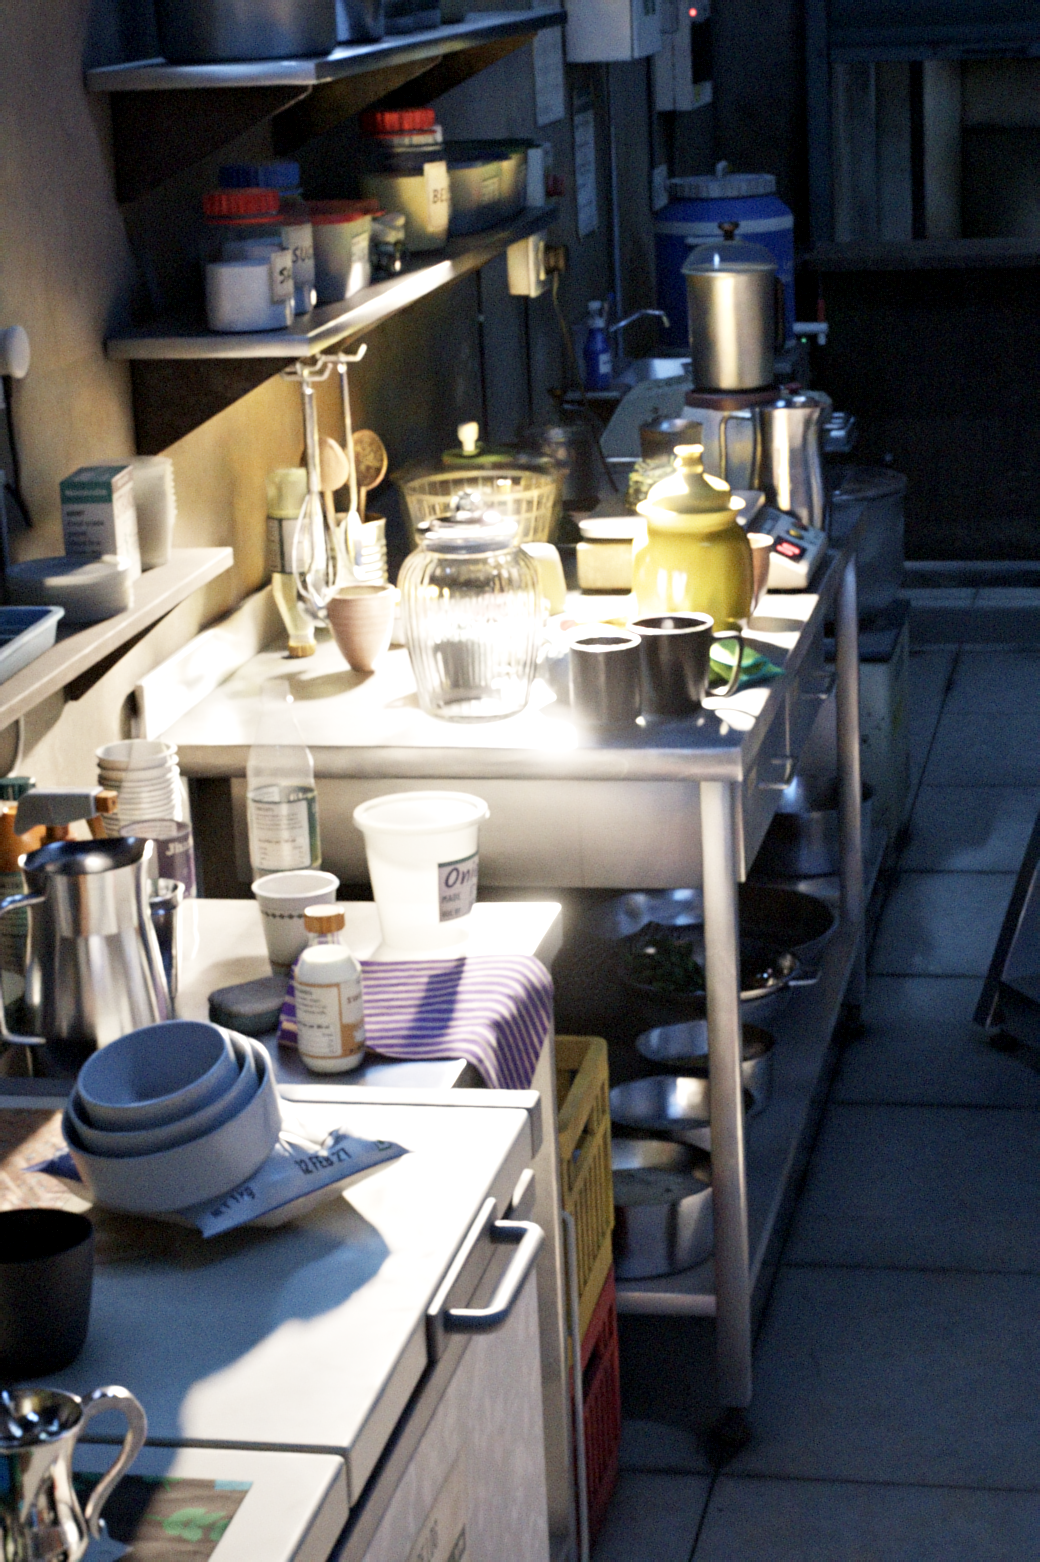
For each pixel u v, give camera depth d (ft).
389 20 13.512
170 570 11.049
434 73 15.829
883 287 26.196
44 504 11.134
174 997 9.730
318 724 12.263
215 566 11.203
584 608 13.786
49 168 11.154
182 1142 7.219
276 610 13.788
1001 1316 13.467
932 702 23.709
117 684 11.916
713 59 26.790
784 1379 12.986
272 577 13.938
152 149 11.785
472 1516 7.599
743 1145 12.179
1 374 10.110
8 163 10.764
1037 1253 14.073
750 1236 12.825
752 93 26.801
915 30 26.186
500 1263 7.859
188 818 12.194
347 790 12.120
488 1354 7.762
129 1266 7.271
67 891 8.721
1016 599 27.009
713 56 26.783
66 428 11.348
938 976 17.739
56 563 10.561
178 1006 9.648
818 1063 14.765
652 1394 12.909
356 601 12.907
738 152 26.950
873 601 19.186
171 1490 6.214
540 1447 8.409
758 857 17.670
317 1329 6.902
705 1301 12.309
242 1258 7.286
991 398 26.261
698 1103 13.775
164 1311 7.026
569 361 20.646
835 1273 13.965
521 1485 8.168
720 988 11.958
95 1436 6.468
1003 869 19.601
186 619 12.737
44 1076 8.884
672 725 12.005
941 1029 16.897
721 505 13.071
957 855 19.929
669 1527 11.845
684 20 23.460
